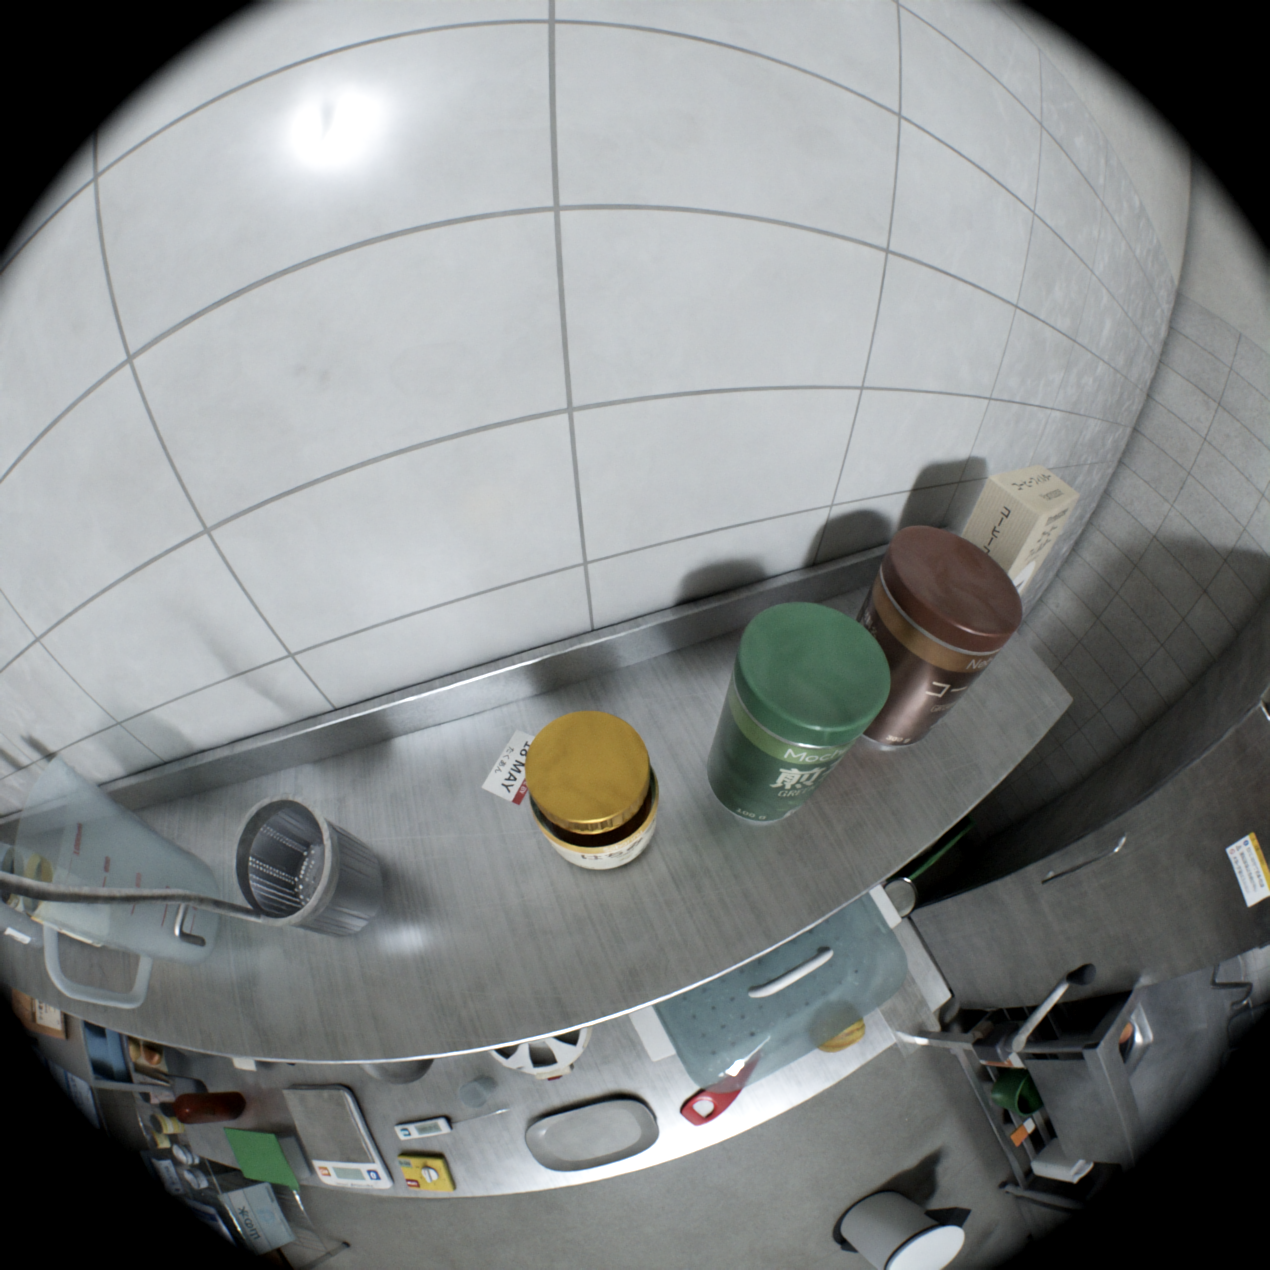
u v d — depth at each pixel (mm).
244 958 169
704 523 291
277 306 107
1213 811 251
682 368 205
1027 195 139
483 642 289
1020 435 362
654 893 235
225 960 163
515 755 296
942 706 249
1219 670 382
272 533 174
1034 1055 516
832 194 145
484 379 174
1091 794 709
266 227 80
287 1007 155
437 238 119
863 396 257
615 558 283
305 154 65
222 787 255
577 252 145
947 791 265
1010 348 261
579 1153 357
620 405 210
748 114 105
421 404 170
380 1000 175
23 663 98
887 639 247
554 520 245
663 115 102
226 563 169
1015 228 165
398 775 282
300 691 248
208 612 179
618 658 336
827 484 307
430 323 145
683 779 285
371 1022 164
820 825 259
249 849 172
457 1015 177
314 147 65
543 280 150
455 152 93
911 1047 442
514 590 269
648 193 132
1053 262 192
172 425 111
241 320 102
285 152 60
